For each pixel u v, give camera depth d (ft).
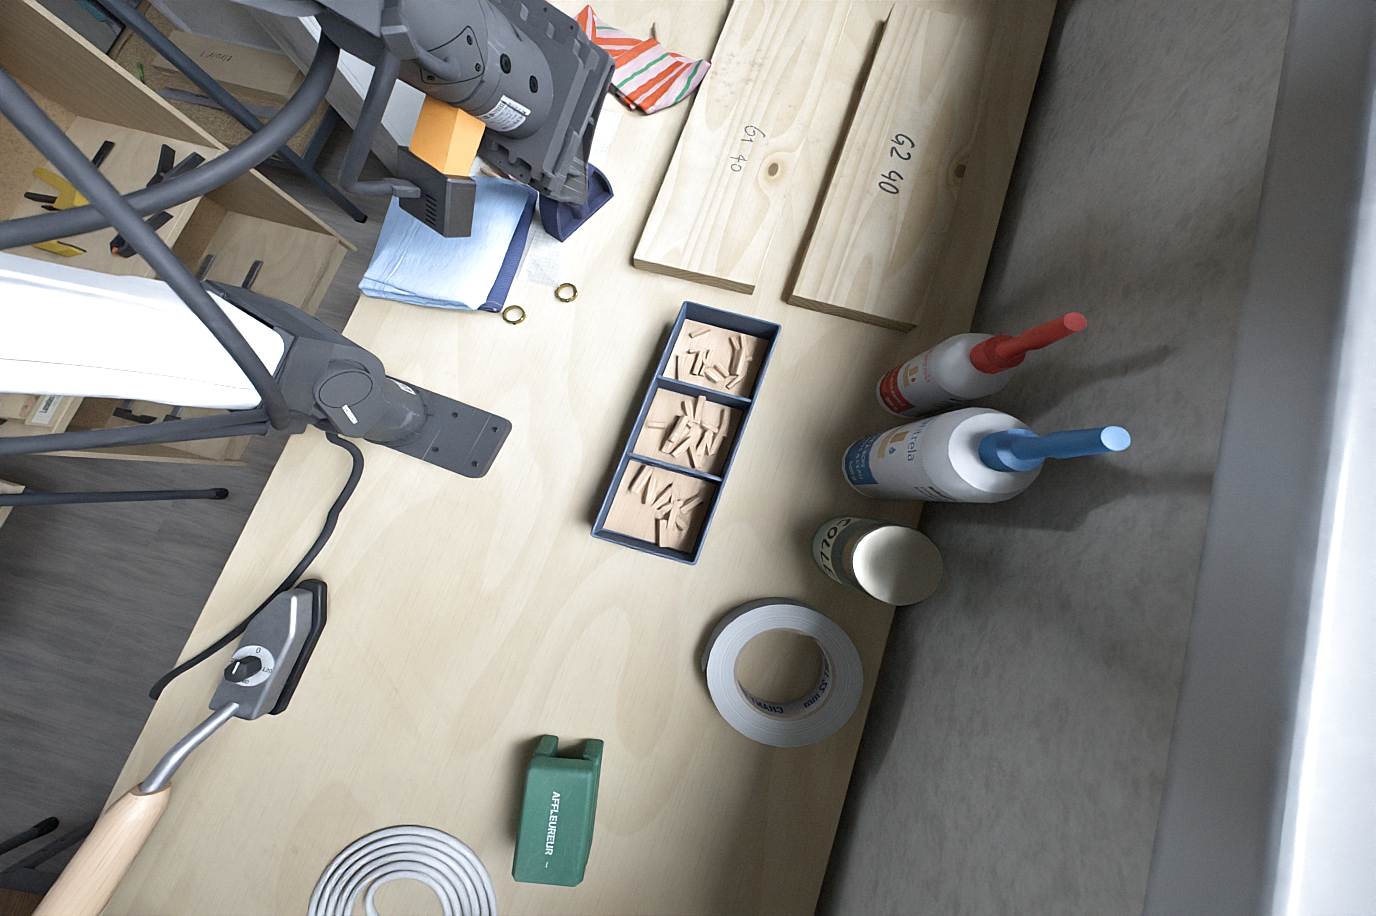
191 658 1.074
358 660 1.069
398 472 1.143
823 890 1.042
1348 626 0.387
